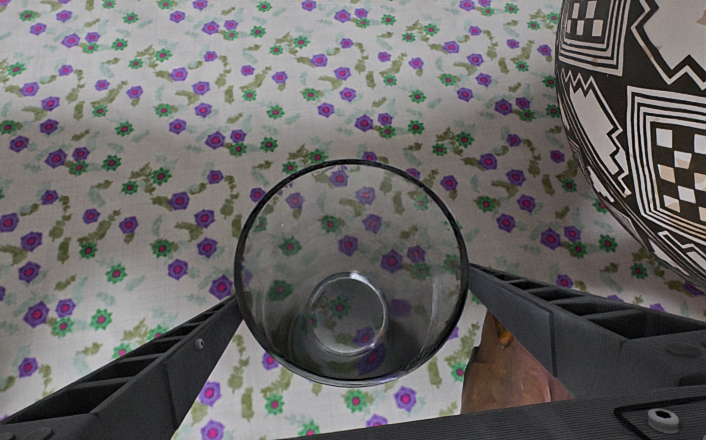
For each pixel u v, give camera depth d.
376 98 0.357
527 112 0.357
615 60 0.184
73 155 0.326
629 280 0.303
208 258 0.299
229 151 0.333
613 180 0.214
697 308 0.297
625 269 0.306
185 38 0.375
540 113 0.357
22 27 0.374
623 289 0.300
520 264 0.305
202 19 0.385
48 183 0.317
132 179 0.320
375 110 0.353
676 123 0.163
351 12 0.395
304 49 0.375
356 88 0.361
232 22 0.385
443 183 0.328
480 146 0.343
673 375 0.058
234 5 0.393
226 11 0.390
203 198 0.316
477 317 0.289
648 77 0.168
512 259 0.306
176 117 0.343
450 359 0.278
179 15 0.386
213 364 0.117
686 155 0.165
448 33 0.389
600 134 0.208
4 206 0.308
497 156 0.340
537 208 0.323
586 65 0.205
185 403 0.096
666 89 0.162
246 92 0.355
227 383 0.268
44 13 0.381
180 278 0.292
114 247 0.299
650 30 0.164
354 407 0.265
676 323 0.075
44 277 0.289
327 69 0.368
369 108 0.353
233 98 0.352
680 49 0.154
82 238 0.301
